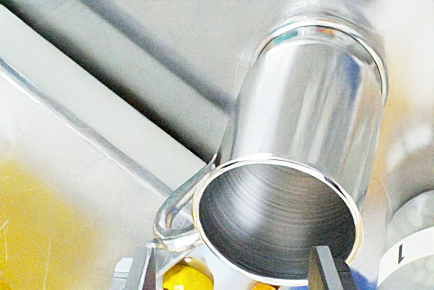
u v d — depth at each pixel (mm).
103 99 387
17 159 378
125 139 377
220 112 393
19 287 492
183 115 405
